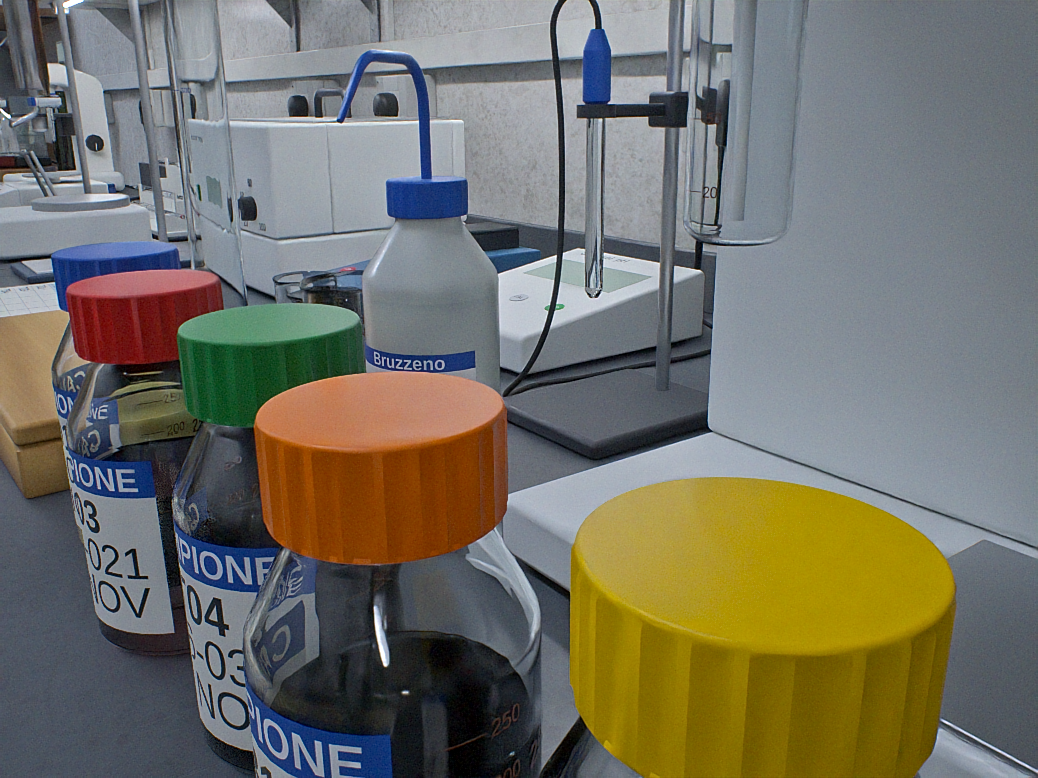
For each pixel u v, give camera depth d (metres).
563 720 0.320
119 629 0.357
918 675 0.119
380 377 0.223
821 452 0.436
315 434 0.185
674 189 0.602
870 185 0.390
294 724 0.191
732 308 0.464
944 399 0.381
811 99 0.405
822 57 0.397
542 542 0.400
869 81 0.382
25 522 0.478
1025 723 0.259
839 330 0.416
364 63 0.395
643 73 0.955
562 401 0.621
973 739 0.254
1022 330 0.350
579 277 0.825
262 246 0.999
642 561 0.132
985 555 0.354
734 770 0.117
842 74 0.391
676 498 0.153
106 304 0.324
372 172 1.010
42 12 2.829
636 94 0.969
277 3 1.569
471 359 0.468
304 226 0.979
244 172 1.001
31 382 0.571
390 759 0.189
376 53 0.403
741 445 0.477
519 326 0.722
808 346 0.431
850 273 0.406
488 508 0.196
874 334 0.402
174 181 1.694
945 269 0.370
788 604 0.121
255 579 0.269
